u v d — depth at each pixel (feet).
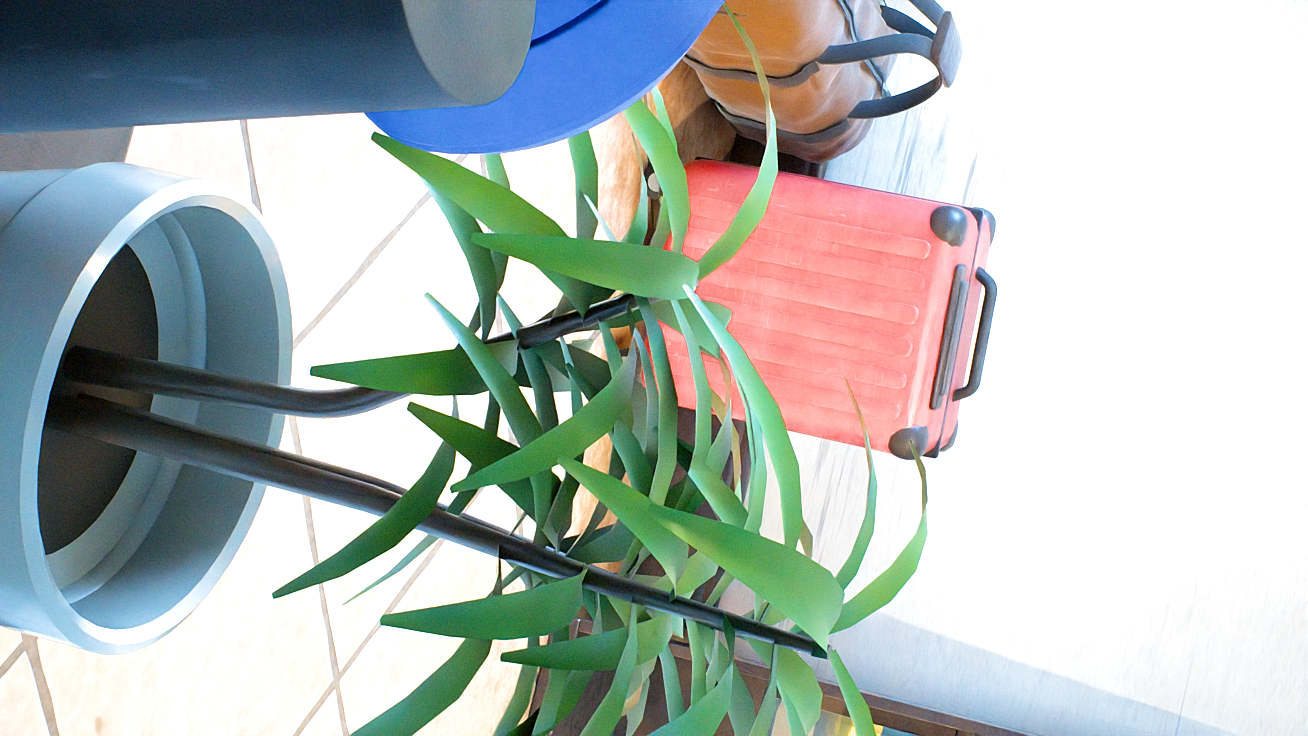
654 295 2.020
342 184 8.855
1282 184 11.596
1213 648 11.359
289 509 8.974
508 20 1.108
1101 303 11.769
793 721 2.226
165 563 2.424
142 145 7.663
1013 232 11.955
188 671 8.548
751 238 11.122
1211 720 11.311
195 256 2.435
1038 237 11.913
